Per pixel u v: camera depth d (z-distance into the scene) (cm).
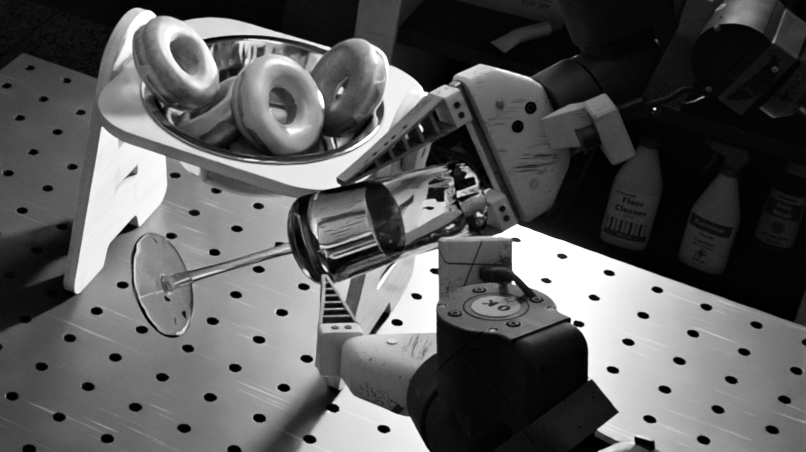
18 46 376.2
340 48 163.6
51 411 159.8
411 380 93.5
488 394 83.8
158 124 158.4
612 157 109.6
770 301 304.5
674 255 314.5
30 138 197.3
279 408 161.7
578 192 329.7
